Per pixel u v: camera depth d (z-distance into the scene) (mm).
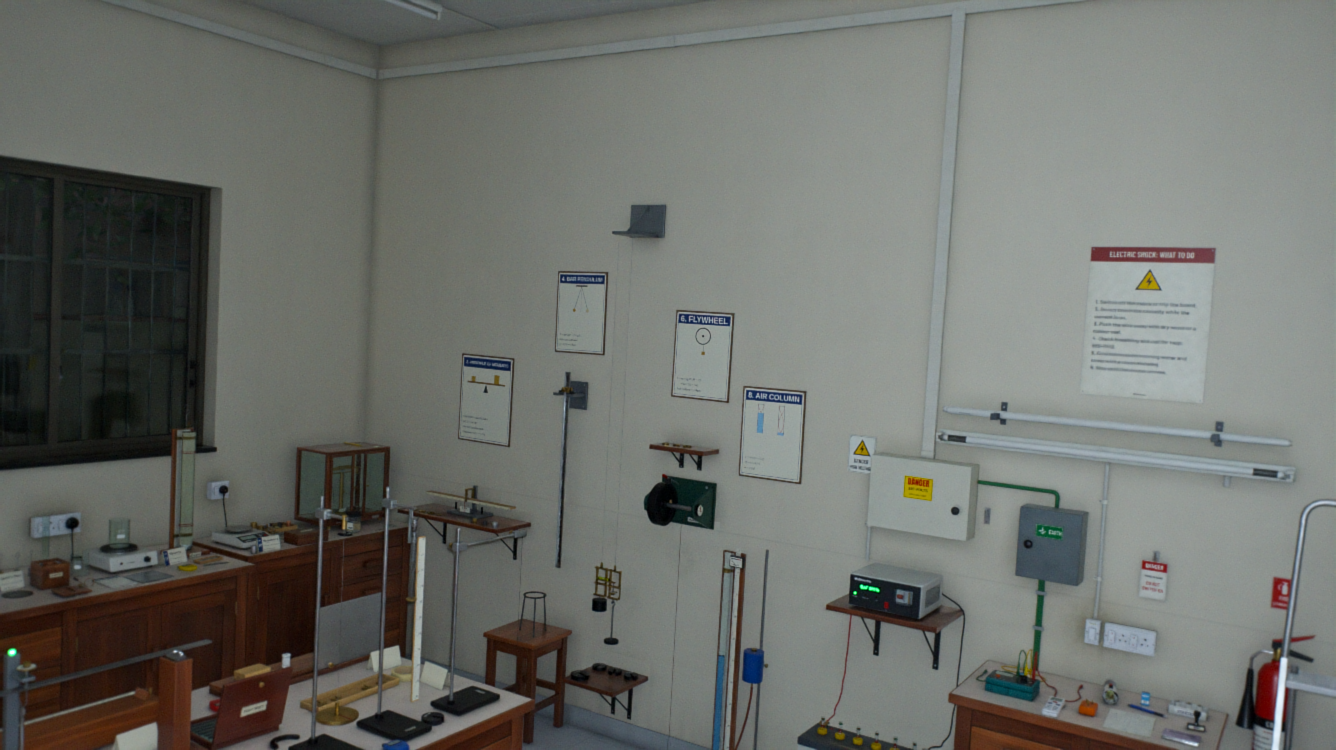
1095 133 3938
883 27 4386
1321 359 3556
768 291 4703
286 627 5266
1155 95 3823
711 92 4847
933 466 4190
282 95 5541
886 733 4435
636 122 5080
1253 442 3597
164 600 4529
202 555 4976
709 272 4870
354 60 5918
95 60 4711
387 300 6055
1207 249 3737
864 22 4405
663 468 5030
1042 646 4077
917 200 4319
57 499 4722
